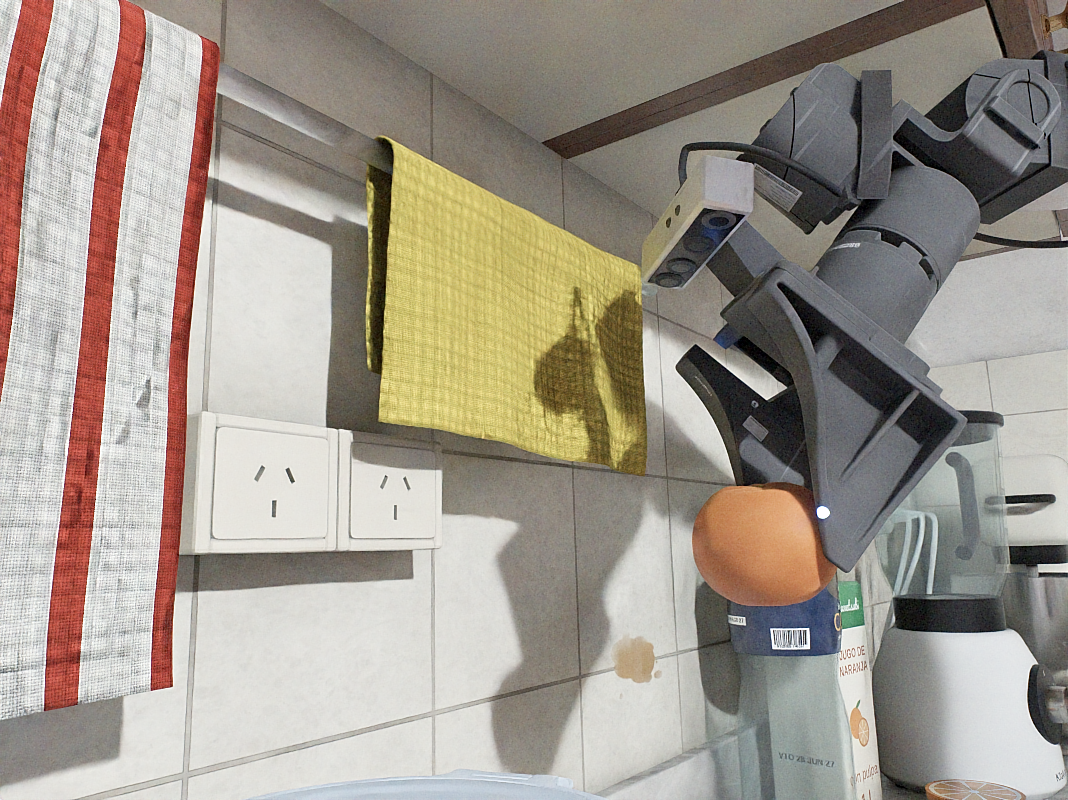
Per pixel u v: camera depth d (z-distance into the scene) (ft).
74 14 0.924
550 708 1.806
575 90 1.853
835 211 1.368
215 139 1.310
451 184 1.415
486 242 1.476
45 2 0.899
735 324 1.299
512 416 1.455
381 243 1.363
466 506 1.673
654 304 2.477
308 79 1.485
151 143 0.982
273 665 1.266
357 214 1.537
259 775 1.223
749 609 2.209
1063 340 4.575
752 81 1.836
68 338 0.873
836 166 1.311
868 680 2.503
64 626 0.839
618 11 1.586
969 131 1.303
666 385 2.469
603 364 1.735
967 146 1.318
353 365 1.479
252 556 1.262
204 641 1.182
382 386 1.236
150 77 0.991
